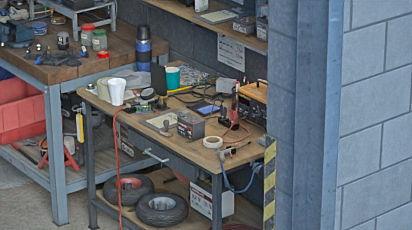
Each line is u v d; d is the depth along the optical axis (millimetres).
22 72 5915
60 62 5774
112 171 6131
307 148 4045
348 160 4217
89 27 5991
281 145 4142
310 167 4067
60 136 5836
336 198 4243
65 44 5958
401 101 4303
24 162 6218
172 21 6041
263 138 5088
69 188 5985
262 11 5195
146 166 6269
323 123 3949
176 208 5611
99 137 6358
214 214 5016
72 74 5759
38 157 6274
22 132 6473
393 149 4364
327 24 3805
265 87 5307
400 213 4522
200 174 5088
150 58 5808
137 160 6237
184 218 5629
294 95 4011
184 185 6008
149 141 5299
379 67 4162
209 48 5835
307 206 4136
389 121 4295
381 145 4313
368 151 4273
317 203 4085
